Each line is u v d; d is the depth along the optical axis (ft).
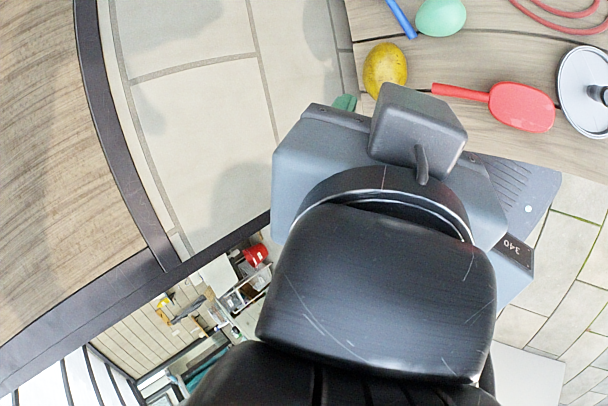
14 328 0.371
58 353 0.549
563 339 2.000
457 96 0.845
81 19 0.416
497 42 0.649
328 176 0.249
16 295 0.409
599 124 0.398
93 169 0.653
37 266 0.504
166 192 0.897
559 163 0.653
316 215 0.181
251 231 1.277
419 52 0.954
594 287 1.484
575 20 0.281
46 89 0.426
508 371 2.604
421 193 0.186
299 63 1.213
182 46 0.766
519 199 1.748
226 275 8.174
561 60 0.435
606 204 1.222
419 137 0.223
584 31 0.266
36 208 0.492
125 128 0.710
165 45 0.715
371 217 0.182
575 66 0.394
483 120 0.888
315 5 1.162
